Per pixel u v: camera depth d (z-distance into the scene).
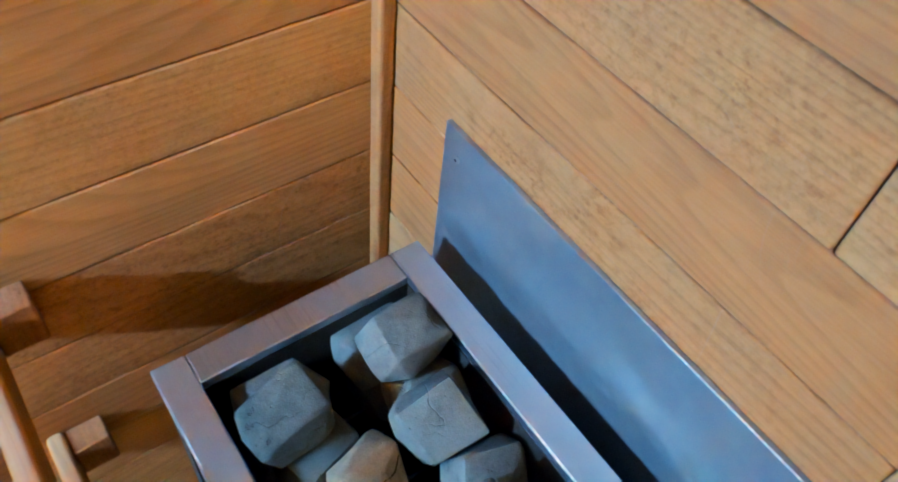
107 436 0.824
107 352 0.777
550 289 0.637
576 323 0.625
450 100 0.656
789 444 0.485
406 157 0.775
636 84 0.465
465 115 0.646
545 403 0.636
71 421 0.819
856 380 0.420
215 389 0.645
